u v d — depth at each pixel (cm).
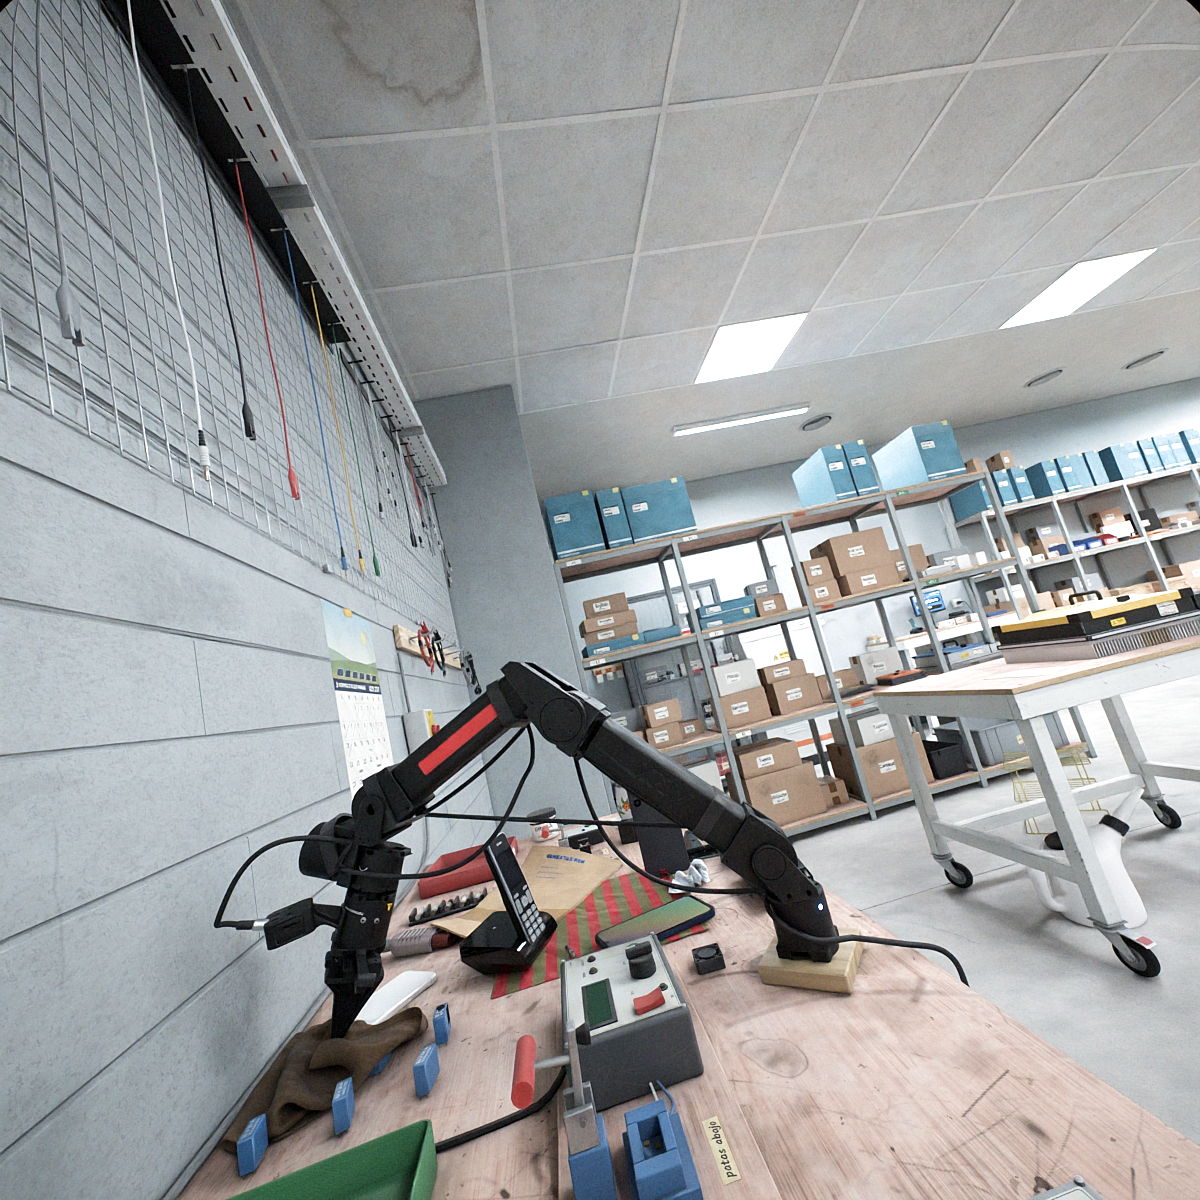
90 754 49.5
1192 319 477.1
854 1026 47.2
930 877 231.4
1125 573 593.2
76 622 51.3
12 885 41.1
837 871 258.0
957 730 344.4
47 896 43.4
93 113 72.1
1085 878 159.2
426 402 314.8
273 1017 67.2
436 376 297.7
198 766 63.1
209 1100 55.2
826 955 53.9
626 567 368.4
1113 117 242.4
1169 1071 124.0
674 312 293.0
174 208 87.8
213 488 79.7
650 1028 44.3
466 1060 55.7
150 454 67.4
